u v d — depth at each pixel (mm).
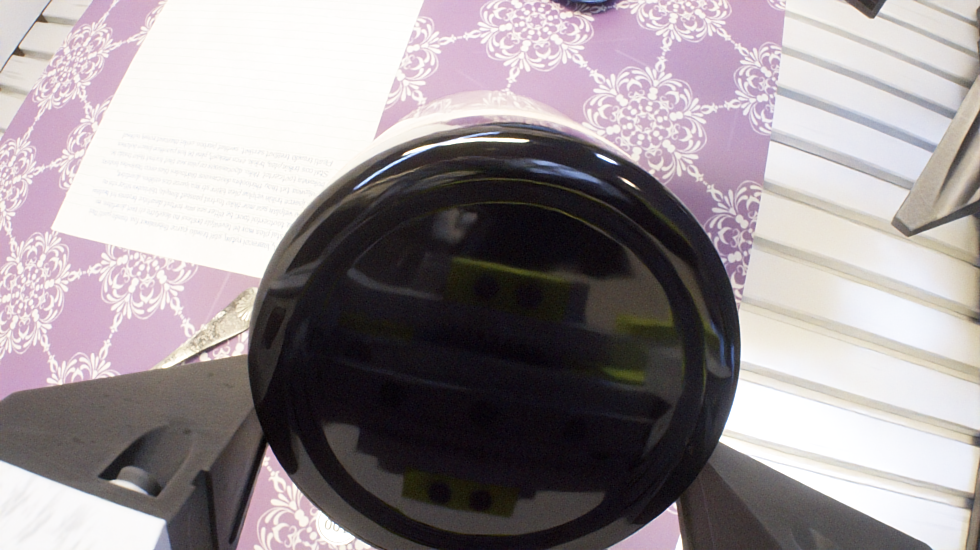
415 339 90
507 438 95
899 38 434
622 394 93
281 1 461
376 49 436
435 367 91
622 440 96
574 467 97
